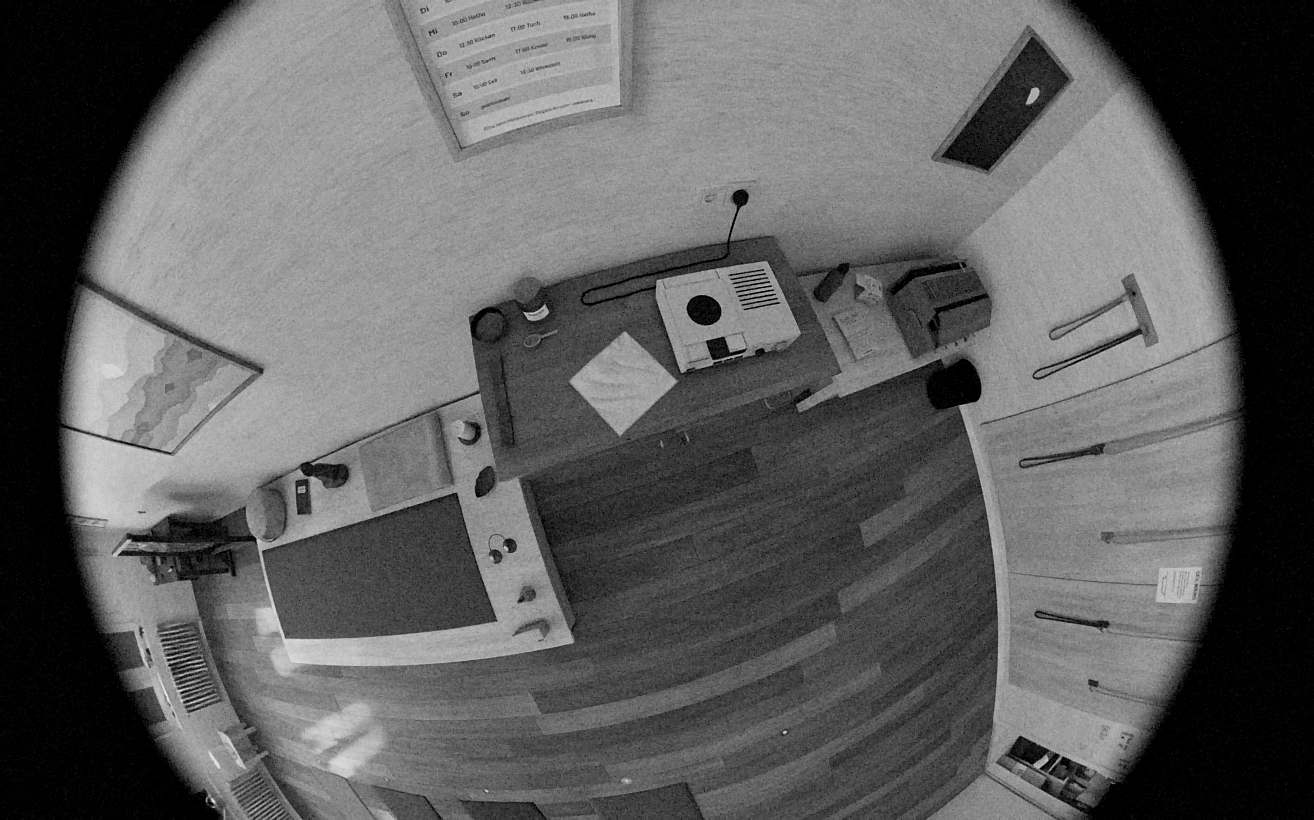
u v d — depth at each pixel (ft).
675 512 5.421
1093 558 2.536
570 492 5.424
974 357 5.256
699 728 4.638
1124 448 2.008
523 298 2.741
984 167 2.374
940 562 5.309
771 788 4.274
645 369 3.096
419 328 3.046
